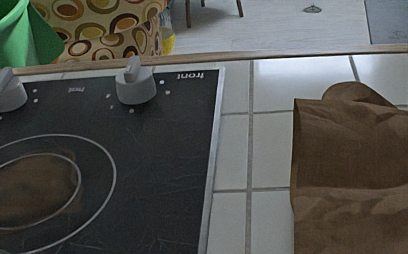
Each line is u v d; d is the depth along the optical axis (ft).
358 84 1.365
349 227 1.006
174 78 1.704
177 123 1.487
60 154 1.421
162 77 1.718
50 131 1.523
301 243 1.012
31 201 1.267
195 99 1.583
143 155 1.380
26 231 1.178
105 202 1.239
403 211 0.991
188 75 1.710
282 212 1.179
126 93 1.576
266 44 8.568
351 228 1.003
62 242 1.140
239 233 1.140
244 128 1.466
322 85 1.611
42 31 4.476
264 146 1.389
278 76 1.684
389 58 1.712
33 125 1.561
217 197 1.245
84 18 5.356
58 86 1.749
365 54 1.757
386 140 1.209
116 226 1.169
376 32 2.720
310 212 1.057
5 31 3.640
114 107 1.595
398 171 1.186
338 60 1.733
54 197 1.267
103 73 1.831
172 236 1.127
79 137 1.479
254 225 1.155
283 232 1.127
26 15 4.048
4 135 1.532
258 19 9.438
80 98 1.664
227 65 1.779
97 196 1.261
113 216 1.197
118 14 5.438
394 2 3.042
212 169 1.308
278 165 1.318
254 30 9.062
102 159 1.383
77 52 5.787
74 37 5.475
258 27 9.150
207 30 9.258
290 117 1.487
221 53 1.852
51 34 4.546
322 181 1.186
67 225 1.185
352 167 1.184
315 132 1.198
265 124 1.471
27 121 1.584
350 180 1.181
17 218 1.218
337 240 0.993
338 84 1.404
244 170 1.317
